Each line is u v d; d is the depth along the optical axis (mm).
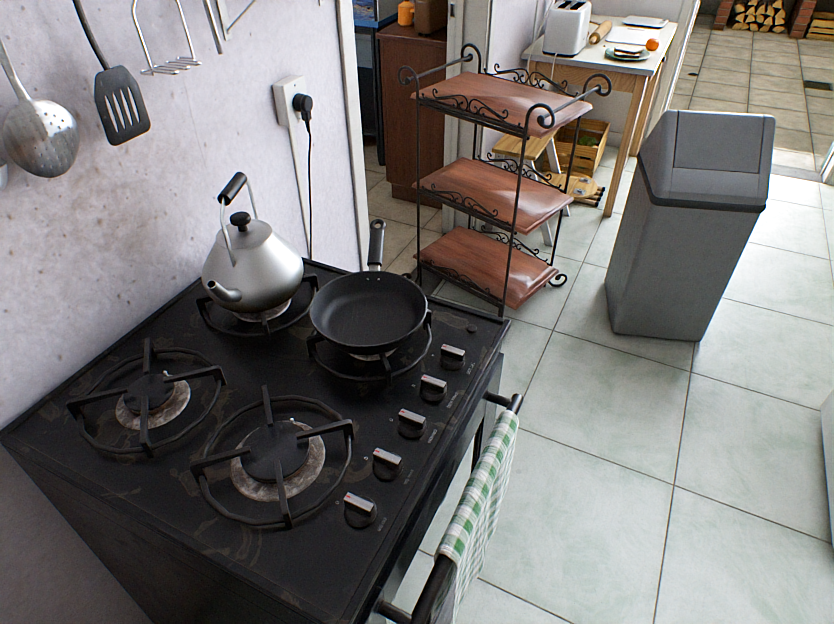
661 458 1758
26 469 818
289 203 1280
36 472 797
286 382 859
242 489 713
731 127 1745
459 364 873
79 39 747
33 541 908
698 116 1759
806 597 1433
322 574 633
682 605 1420
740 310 2311
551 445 1798
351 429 759
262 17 1038
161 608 1045
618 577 1474
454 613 889
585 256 2619
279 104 1132
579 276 2496
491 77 2062
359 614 660
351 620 594
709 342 2164
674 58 3114
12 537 871
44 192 763
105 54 786
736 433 1831
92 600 1070
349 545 659
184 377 818
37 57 705
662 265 1949
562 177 2738
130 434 784
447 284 2456
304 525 678
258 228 910
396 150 2856
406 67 1871
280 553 652
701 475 1711
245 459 724
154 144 903
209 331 949
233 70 1010
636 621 1391
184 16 884
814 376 2024
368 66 4074
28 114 672
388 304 934
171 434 784
